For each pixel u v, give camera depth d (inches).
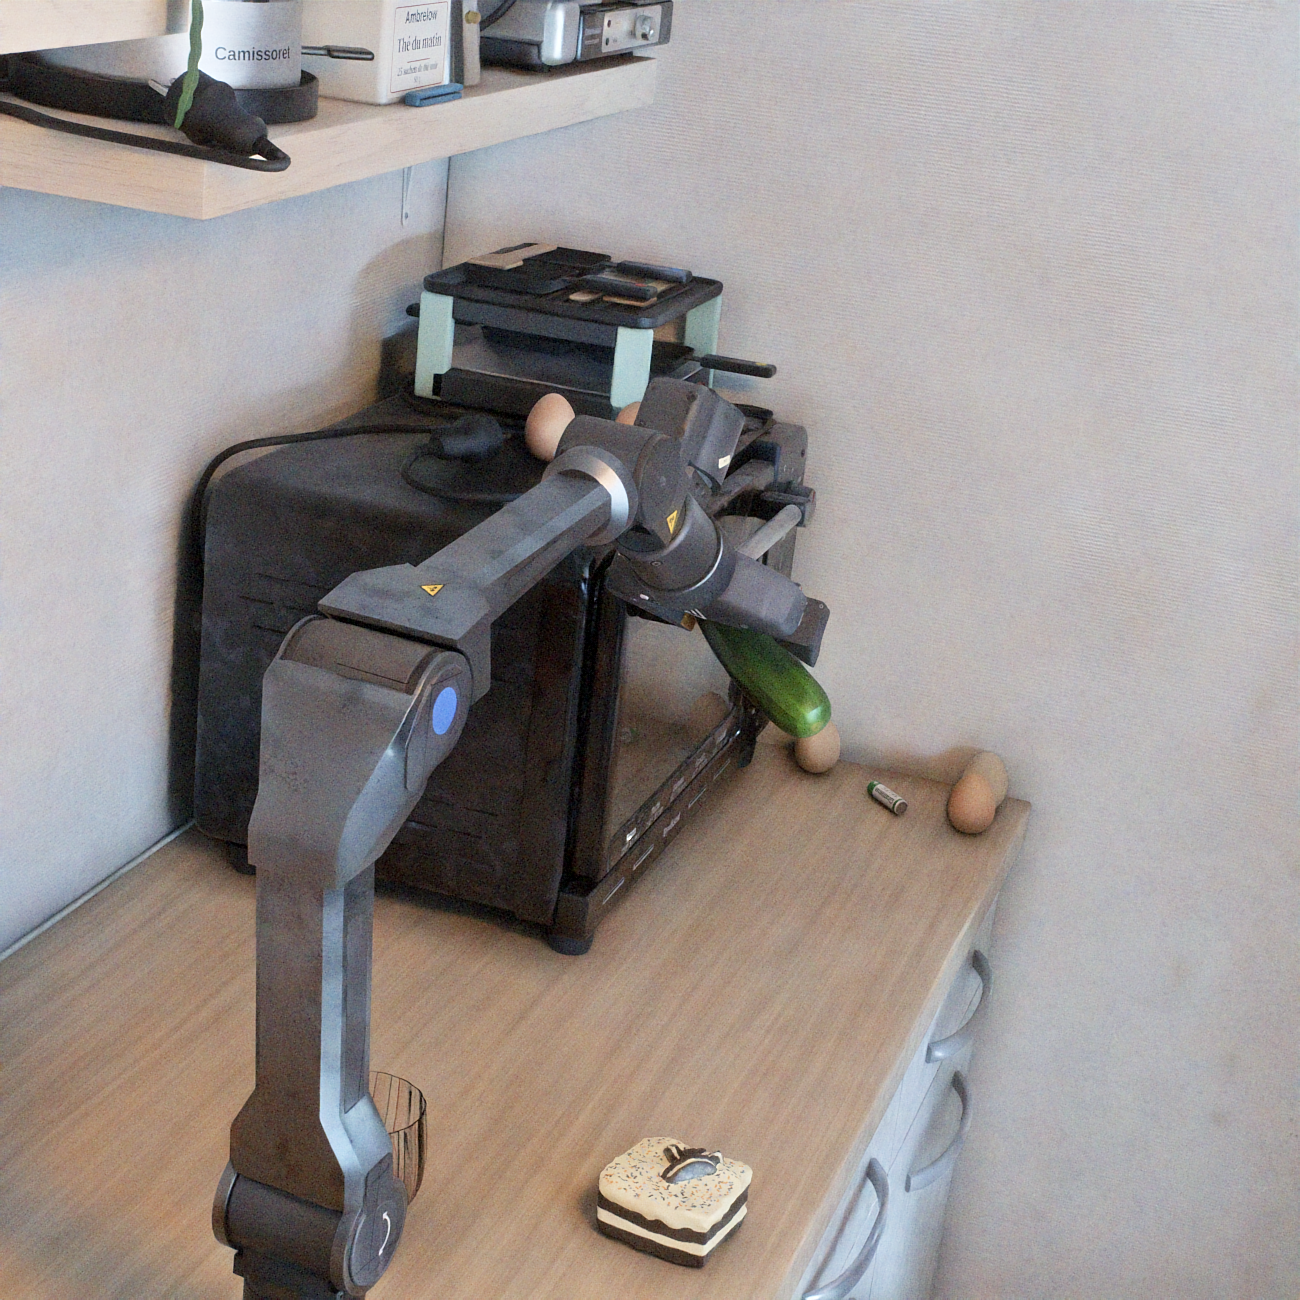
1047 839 89.80
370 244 84.87
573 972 73.09
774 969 74.63
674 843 82.74
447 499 72.94
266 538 72.36
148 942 72.20
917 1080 79.51
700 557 58.32
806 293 86.84
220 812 75.72
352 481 73.71
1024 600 87.45
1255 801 86.79
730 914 77.96
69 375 67.68
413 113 64.28
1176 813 87.88
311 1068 47.63
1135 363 83.73
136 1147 61.77
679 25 85.58
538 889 72.62
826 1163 64.35
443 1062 67.28
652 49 86.14
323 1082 47.68
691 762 80.61
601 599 69.89
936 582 88.35
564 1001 71.31
